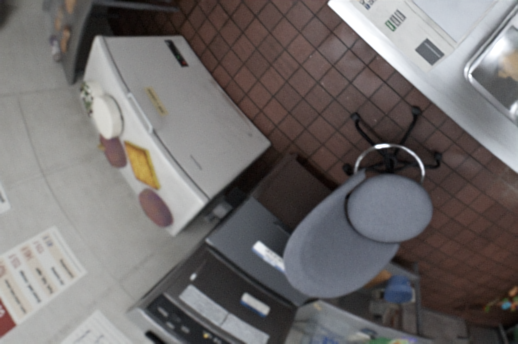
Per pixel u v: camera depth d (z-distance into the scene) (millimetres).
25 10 565
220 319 337
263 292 654
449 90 840
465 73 800
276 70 1732
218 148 1218
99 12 1538
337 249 834
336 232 889
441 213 1632
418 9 758
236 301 500
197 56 1739
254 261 761
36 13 697
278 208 1066
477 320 1463
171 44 1519
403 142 1528
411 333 743
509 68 767
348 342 704
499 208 1629
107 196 611
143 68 1137
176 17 1766
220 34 1753
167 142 938
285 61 1737
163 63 1330
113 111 789
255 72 1730
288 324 530
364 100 1714
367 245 945
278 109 1708
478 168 1664
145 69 1147
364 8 815
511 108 757
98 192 564
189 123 1176
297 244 683
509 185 1647
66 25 829
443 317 1447
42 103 486
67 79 820
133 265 380
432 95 839
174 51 1506
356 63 1735
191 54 1662
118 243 417
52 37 778
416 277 1387
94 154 736
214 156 1144
